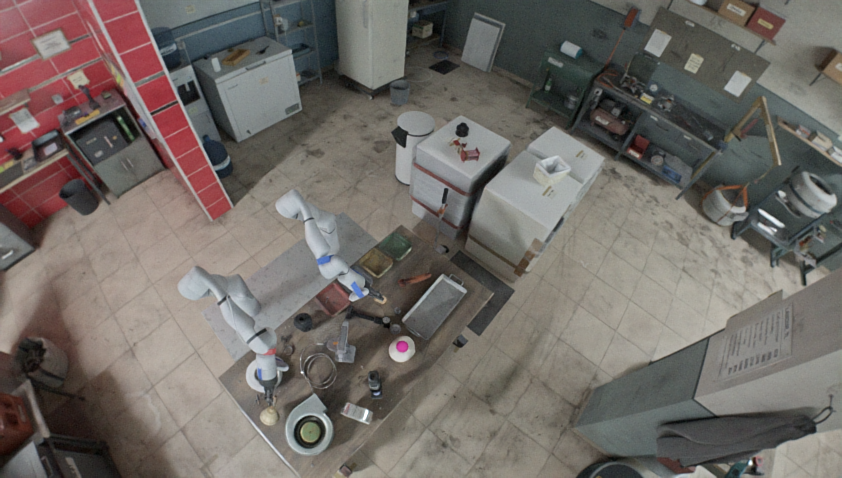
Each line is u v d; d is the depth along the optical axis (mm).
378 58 3866
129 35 1553
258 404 1362
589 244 3260
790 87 2795
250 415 1329
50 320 2107
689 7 3038
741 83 3116
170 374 2080
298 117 3944
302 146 3632
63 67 2157
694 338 2738
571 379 2433
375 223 3109
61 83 2209
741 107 3267
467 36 5028
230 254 2728
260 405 1361
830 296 832
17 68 1869
